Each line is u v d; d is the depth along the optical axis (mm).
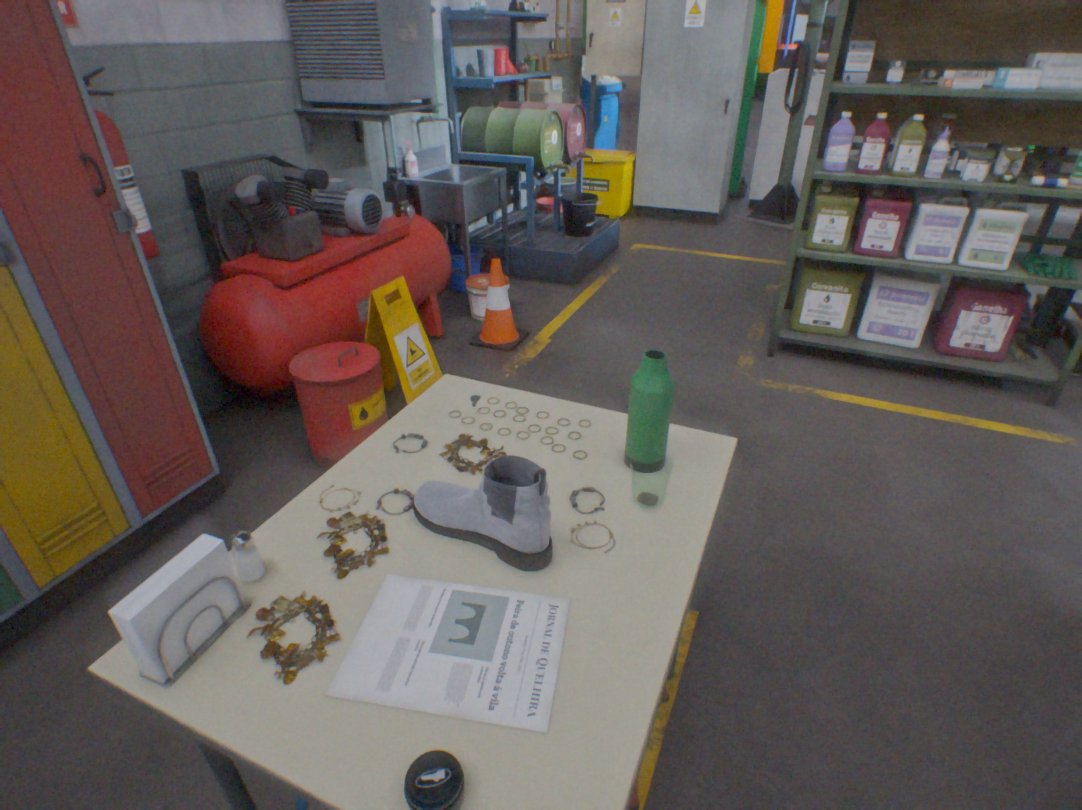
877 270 3013
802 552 2016
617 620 883
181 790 1384
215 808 1351
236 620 885
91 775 1412
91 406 1766
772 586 1892
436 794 649
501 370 3121
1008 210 2594
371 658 828
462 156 4067
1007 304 2779
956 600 1841
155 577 787
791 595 1861
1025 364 2897
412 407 1391
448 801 645
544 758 714
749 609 1817
